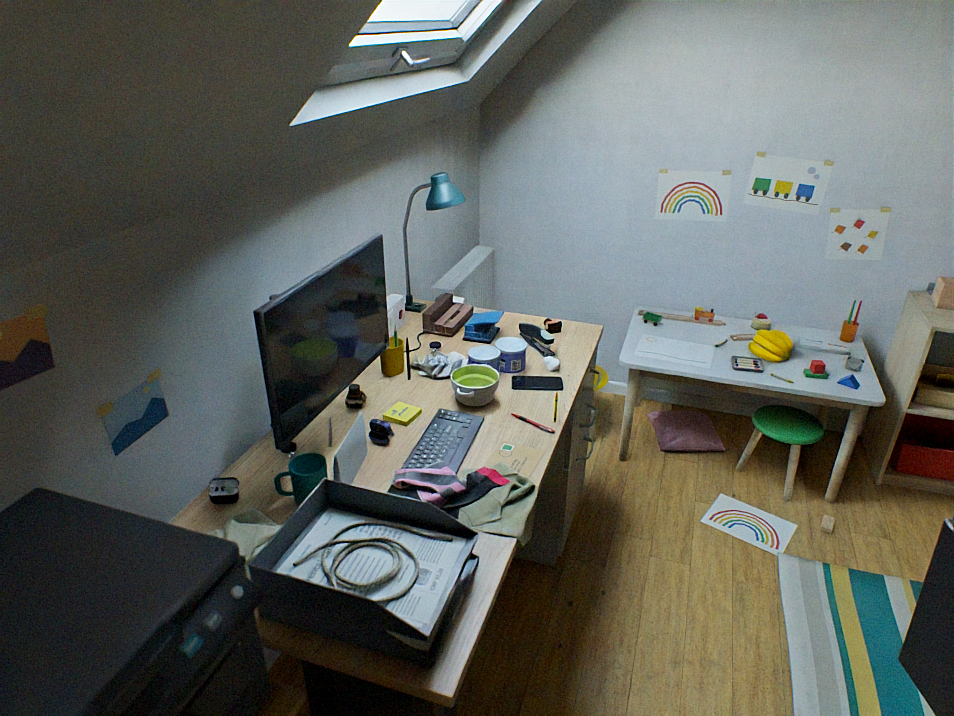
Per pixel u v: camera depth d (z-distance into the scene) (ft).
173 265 4.395
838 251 8.954
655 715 5.947
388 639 3.618
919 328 8.193
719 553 7.744
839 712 5.960
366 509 4.412
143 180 3.614
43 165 2.798
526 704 6.034
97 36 2.389
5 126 2.418
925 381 8.899
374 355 5.870
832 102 8.226
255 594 3.131
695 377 8.242
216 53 3.094
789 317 9.555
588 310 10.515
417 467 5.098
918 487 8.790
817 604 7.050
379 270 5.692
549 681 6.244
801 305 9.427
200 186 4.296
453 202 7.037
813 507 8.479
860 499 8.625
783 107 8.421
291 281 5.740
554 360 6.585
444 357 6.622
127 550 3.097
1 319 3.333
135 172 3.469
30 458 3.609
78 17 2.240
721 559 7.659
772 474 9.082
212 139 3.842
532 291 10.682
